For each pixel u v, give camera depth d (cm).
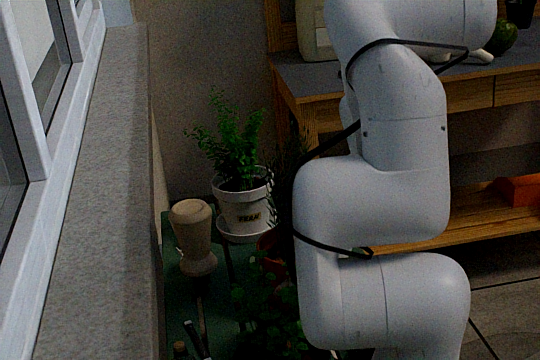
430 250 251.7
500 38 190.8
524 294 222.9
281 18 221.9
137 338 66.7
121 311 71.0
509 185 232.1
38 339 68.1
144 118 124.4
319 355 87.5
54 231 85.5
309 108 182.5
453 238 217.3
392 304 64.5
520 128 255.8
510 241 252.2
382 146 63.5
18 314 64.1
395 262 66.9
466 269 238.7
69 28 135.4
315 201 63.4
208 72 225.6
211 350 104.7
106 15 196.8
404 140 62.5
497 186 244.0
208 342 106.5
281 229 113.9
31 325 68.1
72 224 89.6
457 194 243.5
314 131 185.8
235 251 130.2
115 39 183.7
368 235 64.3
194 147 236.3
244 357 88.3
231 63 225.6
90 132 120.4
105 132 119.7
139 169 103.8
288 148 102.6
